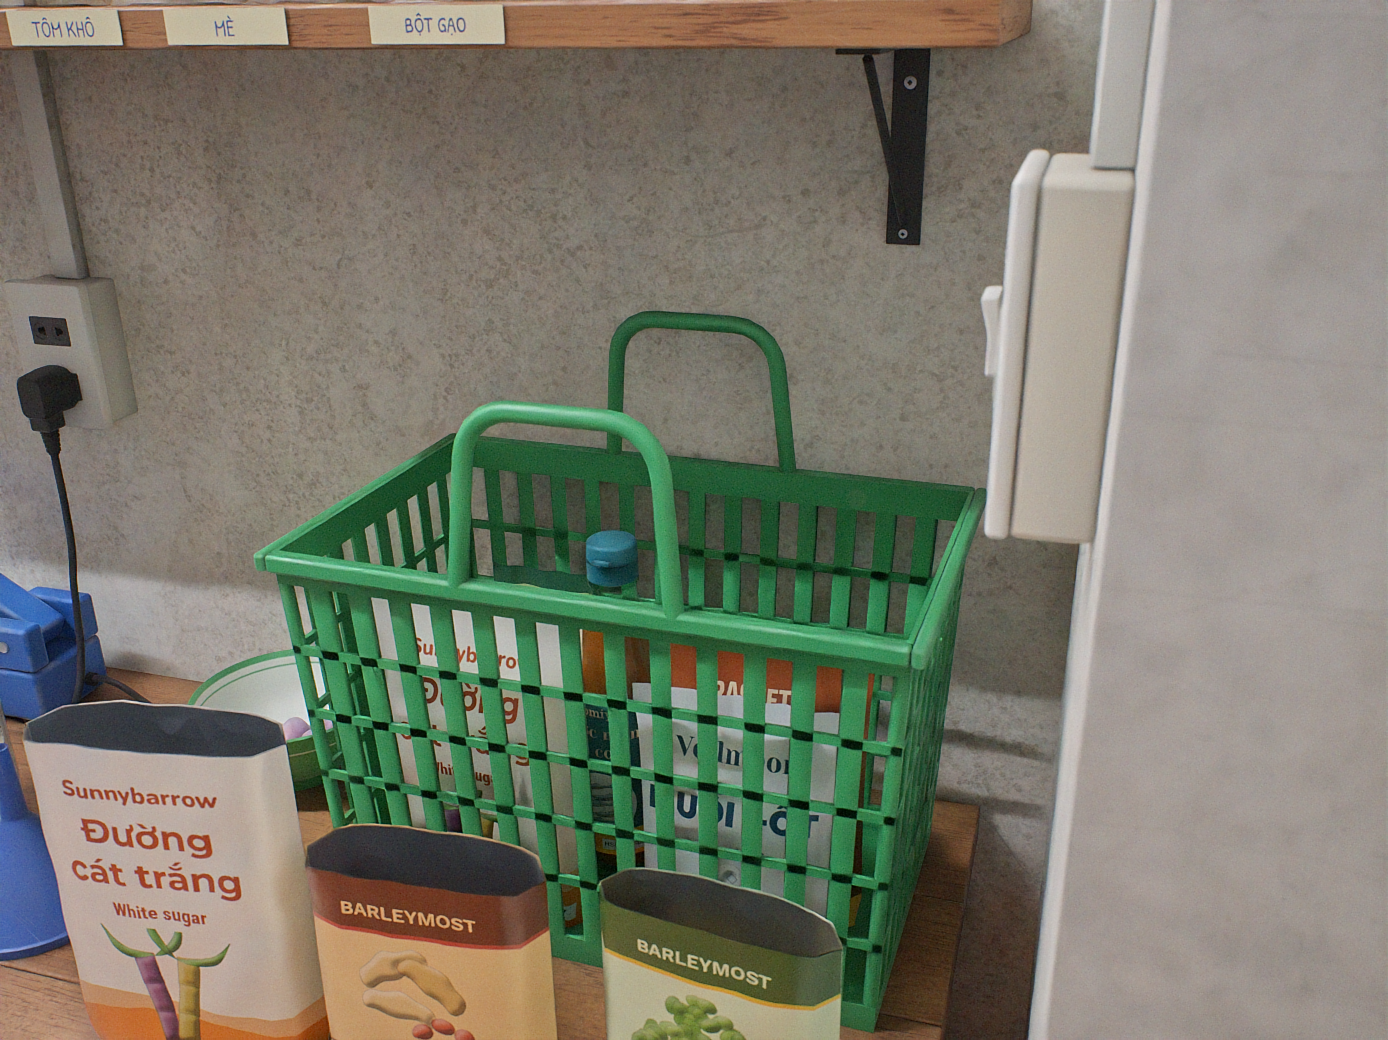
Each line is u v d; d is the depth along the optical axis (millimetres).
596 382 940
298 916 699
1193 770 348
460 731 771
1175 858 359
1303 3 274
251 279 995
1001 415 416
